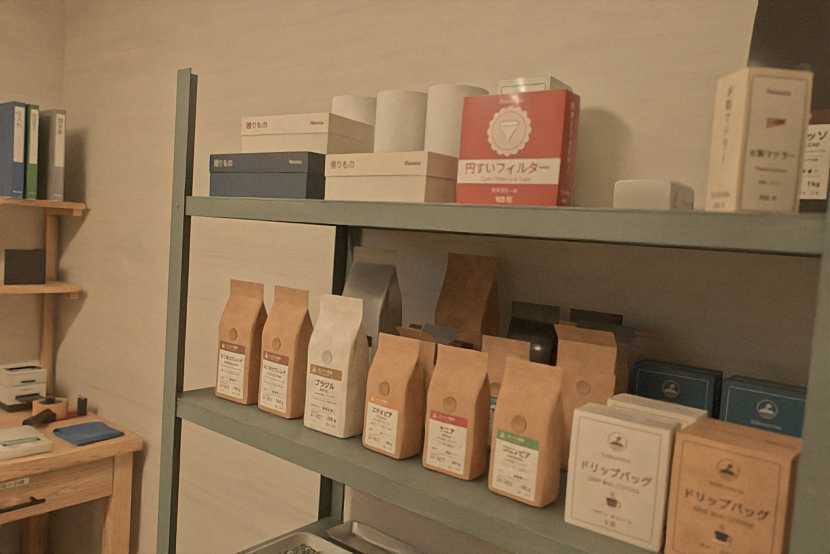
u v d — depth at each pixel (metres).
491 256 1.193
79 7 2.359
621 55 1.125
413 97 1.233
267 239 1.717
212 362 1.874
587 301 1.167
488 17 1.290
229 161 1.114
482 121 0.830
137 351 2.131
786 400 0.854
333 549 1.352
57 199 2.199
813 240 0.562
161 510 1.204
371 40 1.483
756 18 0.882
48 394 2.467
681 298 1.067
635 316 1.114
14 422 2.117
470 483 0.860
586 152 1.166
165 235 2.021
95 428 2.071
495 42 1.281
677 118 1.068
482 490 0.839
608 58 1.139
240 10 1.779
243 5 1.770
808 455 0.562
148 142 2.077
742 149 0.665
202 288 1.901
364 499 1.509
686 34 1.058
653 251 1.094
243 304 1.180
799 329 0.963
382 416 0.945
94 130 2.298
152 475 2.080
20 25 2.315
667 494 0.705
